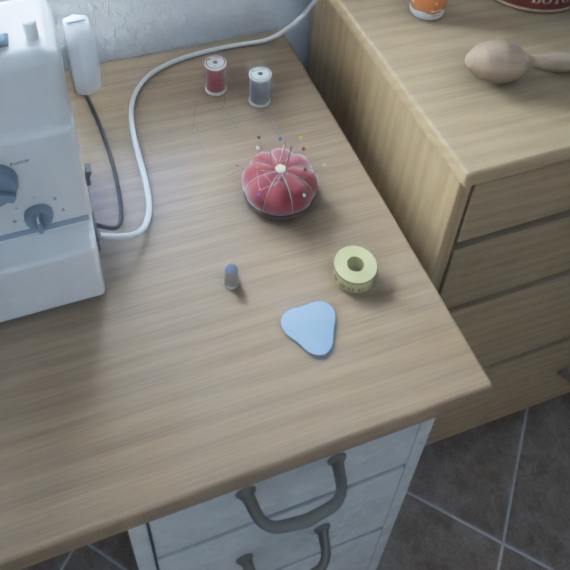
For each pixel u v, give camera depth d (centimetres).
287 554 83.1
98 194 79.7
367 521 85.5
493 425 129.8
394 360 64.6
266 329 66.8
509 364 108.4
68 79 95.5
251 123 89.1
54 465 57.2
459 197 74.3
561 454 126.0
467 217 77.0
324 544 79.2
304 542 82.4
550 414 131.5
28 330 66.5
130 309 68.3
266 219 77.2
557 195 80.5
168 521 64.8
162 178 81.7
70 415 60.3
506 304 94.4
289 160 77.9
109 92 93.5
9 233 63.6
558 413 131.7
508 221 80.5
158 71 96.7
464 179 69.2
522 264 88.5
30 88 55.8
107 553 113.3
